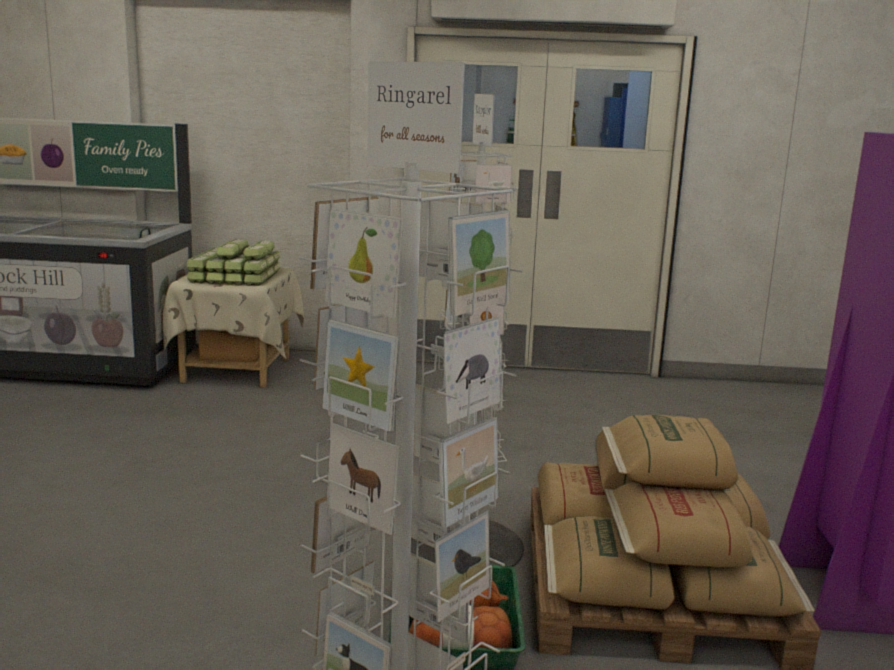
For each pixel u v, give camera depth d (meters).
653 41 5.132
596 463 4.265
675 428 3.026
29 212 5.673
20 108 5.499
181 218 5.497
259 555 3.297
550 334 5.679
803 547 3.337
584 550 2.814
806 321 5.541
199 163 5.680
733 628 2.707
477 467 1.515
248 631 2.830
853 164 5.272
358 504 1.470
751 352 5.616
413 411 1.544
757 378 5.654
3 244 4.846
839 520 3.101
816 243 5.409
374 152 1.481
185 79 5.545
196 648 2.733
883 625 2.942
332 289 1.412
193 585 3.080
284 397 5.022
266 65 5.491
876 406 2.854
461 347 1.425
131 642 2.751
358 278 1.373
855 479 2.985
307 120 5.564
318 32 5.419
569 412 4.958
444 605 1.522
